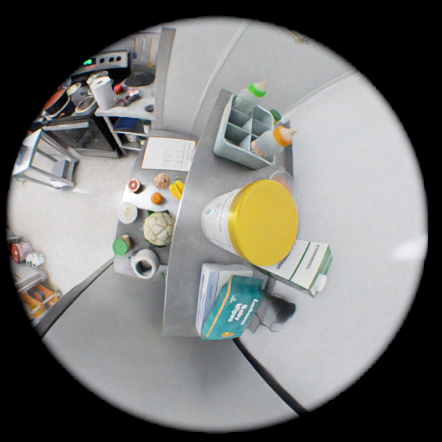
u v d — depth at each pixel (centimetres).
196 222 29.3
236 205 15.6
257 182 16.2
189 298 29.2
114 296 42.1
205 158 29.3
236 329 22.4
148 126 72.6
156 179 60.7
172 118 56.0
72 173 92.5
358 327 8.9
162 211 58.9
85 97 29.5
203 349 30.0
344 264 17.6
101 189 115.5
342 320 13.0
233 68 22.4
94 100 35.1
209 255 30.7
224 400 10.4
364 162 13.8
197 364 22.7
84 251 107.5
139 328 31.0
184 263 28.6
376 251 11.2
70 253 96.9
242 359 26.4
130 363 15.3
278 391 12.7
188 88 34.2
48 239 77.2
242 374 19.7
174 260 27.8
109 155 106.1
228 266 29.5
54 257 81.9
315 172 28.2
